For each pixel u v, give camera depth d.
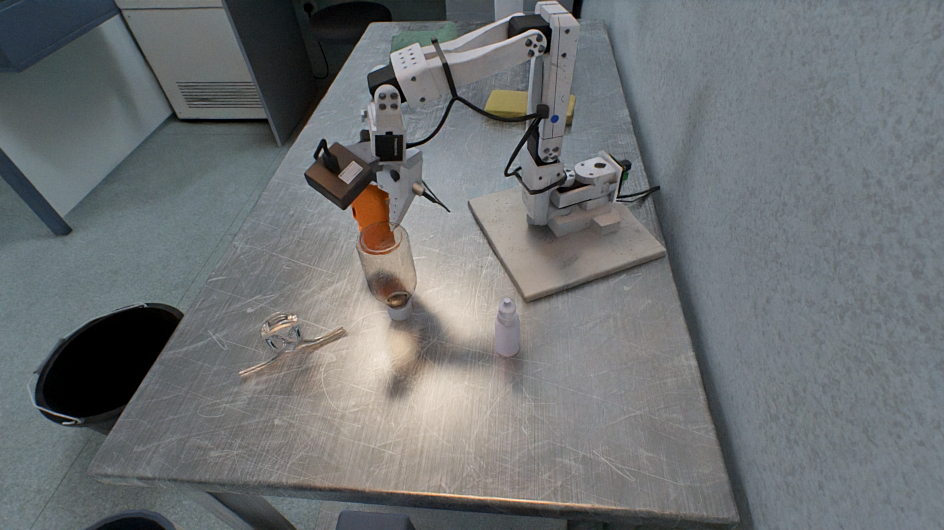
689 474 0.398
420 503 0.402
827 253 0.299
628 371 0.467
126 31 2.134
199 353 0.505
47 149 1.795
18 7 1.528
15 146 1.681
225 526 1.117
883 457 0.249
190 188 2.065
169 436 0.442
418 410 0.449
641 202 0.644
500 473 0.405
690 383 0.456
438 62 0.410
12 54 1.514
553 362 0.478
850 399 0.275
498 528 0.794
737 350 0.418
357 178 0.410
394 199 0.492
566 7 1.709
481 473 0.406
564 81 0.440
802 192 0.327
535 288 0.532
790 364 0.336
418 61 0.407
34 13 1.578
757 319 0.384
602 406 0.443
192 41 2.135
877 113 0.260
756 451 0.380
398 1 2.295
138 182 2.114
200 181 2.098
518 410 0.444
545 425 0.433
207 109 2.378
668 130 0.636
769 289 0.367
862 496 0.263
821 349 0.302
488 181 0.692
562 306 0.527
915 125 0.234
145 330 1.296
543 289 0.530
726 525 0.377
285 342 0.491
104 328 1.240
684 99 0.575
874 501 0.254
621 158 0.718
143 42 2.157
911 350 0.233
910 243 0.235
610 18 1.104
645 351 0.482
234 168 2.157
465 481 0.402
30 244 1.853
